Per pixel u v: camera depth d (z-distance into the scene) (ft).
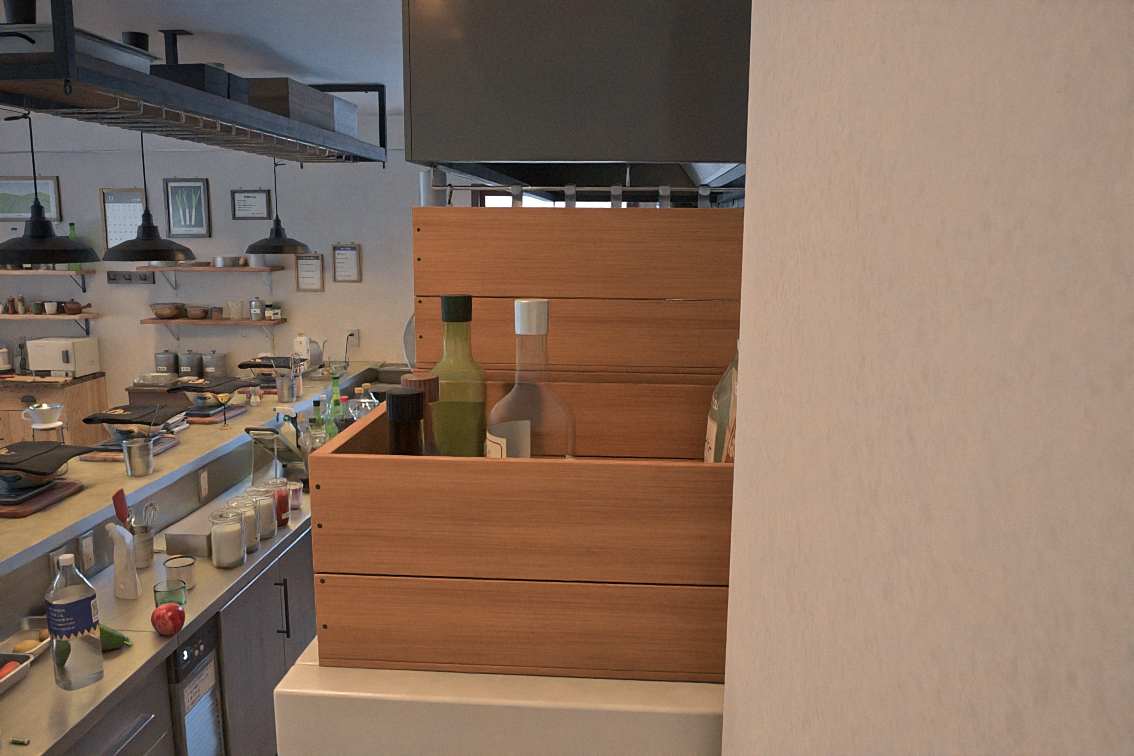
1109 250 0.400
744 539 1.668
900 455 0.711
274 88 10.110
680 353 3.120
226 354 18.282
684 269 3.067
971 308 0.566
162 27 9.296
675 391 3.085
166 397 17.054
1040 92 0.471
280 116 9.308
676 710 2.023
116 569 8.091
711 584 2.096
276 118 9.206
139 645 7.118
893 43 0.748
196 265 17.361
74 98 7.360
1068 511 0.434
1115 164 0.396
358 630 2.175
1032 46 0.481
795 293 1.190
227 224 17.796
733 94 4.500
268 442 11.669
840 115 0.942
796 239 1.190
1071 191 0.436
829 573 0.955
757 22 1.612
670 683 2.134
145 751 7.066
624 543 2.091
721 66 4.480
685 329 3.104
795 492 1.163
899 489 0.712
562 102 4.568
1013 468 0.499
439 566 2.131
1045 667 0.453
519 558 2.115
